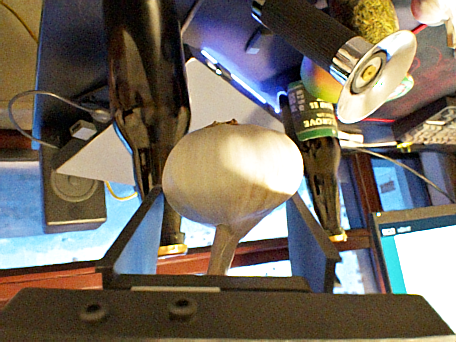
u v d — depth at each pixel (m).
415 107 0.724
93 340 0.075
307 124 0.482
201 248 0.957
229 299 0.089
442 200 1.366
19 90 0.790
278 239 1.065
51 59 0.416
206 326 0.079
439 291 0.686
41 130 0.565
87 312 0.078
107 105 0.488
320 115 0.484
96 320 0.077
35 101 0.500
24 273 0.773
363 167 1.282
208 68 0.418
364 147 0.965
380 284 1.181
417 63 0.544
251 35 0.427
